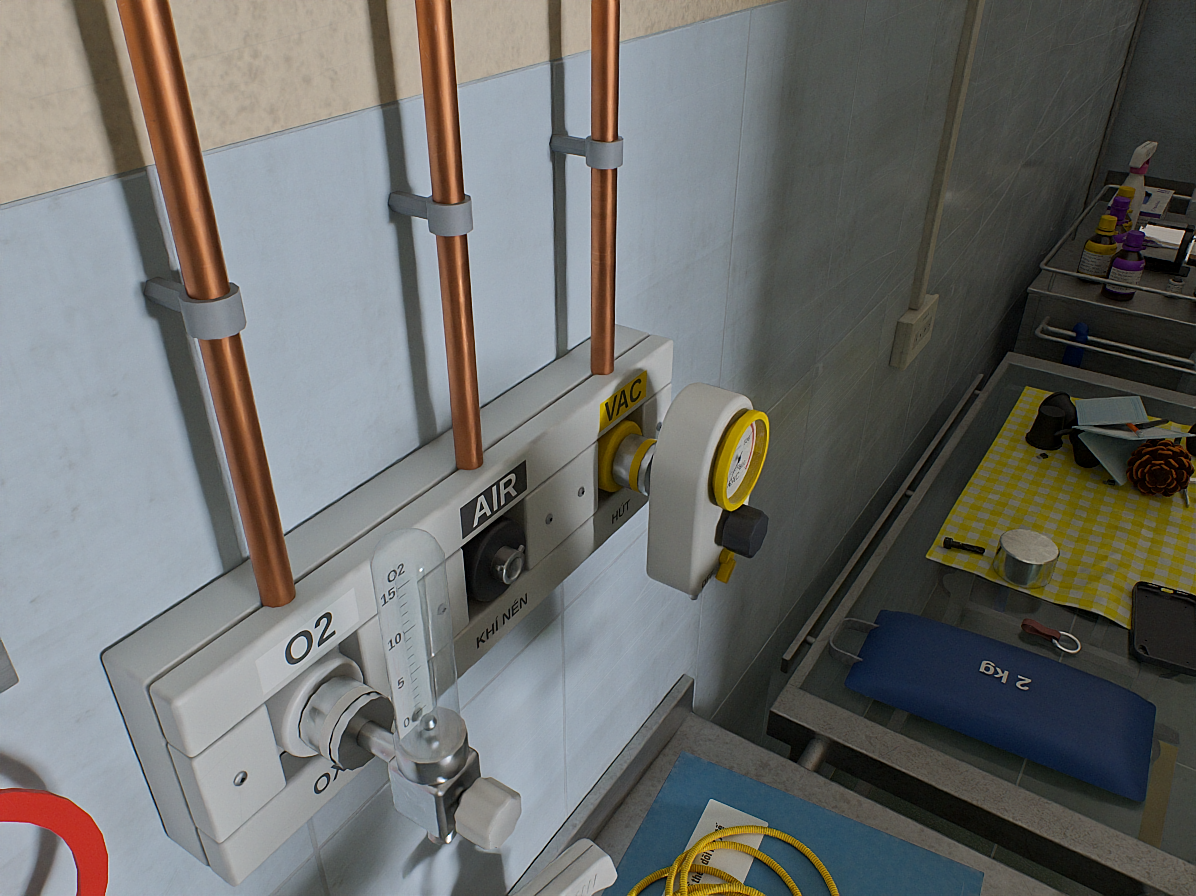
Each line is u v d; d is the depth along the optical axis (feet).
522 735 2.427
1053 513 4.653
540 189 1.791
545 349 1.973
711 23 2.143
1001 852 6.257
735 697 4.025
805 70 2.661
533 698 2.416
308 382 1.446
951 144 4.087
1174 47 8.528
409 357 1.623
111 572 1.254
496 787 1.295
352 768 1.404
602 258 1.815
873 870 2.828
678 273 2.381
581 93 1.808
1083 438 4.866
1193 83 8.561
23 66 0.986
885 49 3.163
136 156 1.116
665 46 2.009
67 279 1.087
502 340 1.835
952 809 3.311
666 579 1.962
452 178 1.380
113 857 1.405
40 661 1.206
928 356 5.250
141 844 1.444
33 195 1.033
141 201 1.133
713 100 2.261
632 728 3.088
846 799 3.101
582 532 2.001
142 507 1.264
